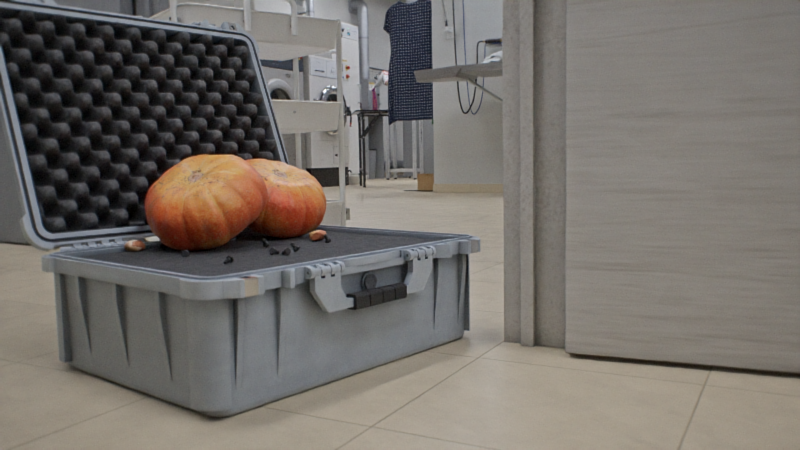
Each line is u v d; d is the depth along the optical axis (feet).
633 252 3.243
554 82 3.485
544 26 3.483
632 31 3.158
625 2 3.159
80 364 3.305
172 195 3.528
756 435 2.442
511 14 3.554
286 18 6.212
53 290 5.503
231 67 4.667
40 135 3.688
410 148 33.073
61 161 3.666
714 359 3.151
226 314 2.628
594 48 3.227
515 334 3.695
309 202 4.030
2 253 7.866
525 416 2.661
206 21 4.605
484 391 2.952
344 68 25.279
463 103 18.970
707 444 2.375
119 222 3.762
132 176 3.982
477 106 18.795
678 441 2.404
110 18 4.101
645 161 3.187
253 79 4.754
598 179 3.273
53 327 4.256
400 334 3.404
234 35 4.739
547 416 2.657
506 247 3.676
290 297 2.871
